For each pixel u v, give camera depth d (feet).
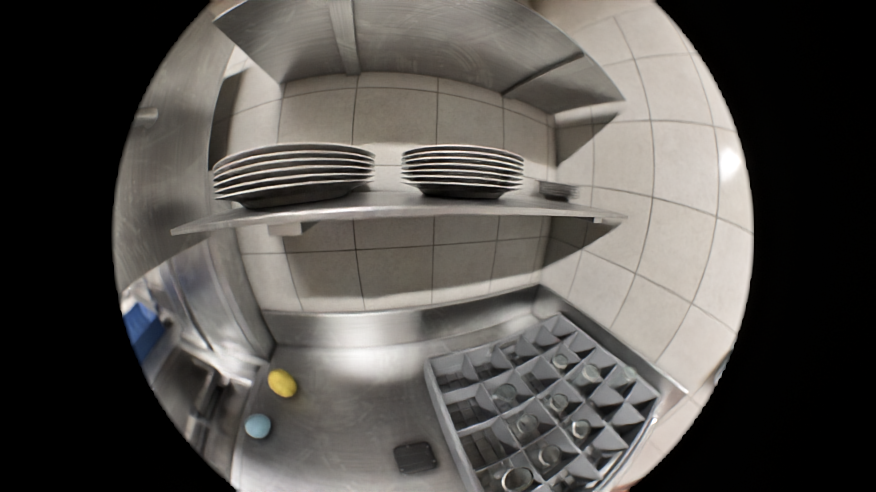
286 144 0.375
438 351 1.657
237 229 1.019
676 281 0.462
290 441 0.426
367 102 1.110
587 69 0.580
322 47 0.590
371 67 0.960
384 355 1.558
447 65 0.985
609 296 1.132
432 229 1.541
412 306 1.682
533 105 1.430
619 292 1.028
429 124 1.290
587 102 0.986
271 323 1.257
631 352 0.712
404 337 1.705
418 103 1.215
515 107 1.423
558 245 1.830
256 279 1.182
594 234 1.348
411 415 0.952
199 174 0.482
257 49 0.320
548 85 0.982
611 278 1.135
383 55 0.829
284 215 0.366
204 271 0.710
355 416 0.861
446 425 0.709
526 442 0.609
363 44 0.672
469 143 1.418
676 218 0.488
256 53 0.346
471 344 1.744
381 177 1.314
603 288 1.214
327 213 0.400
